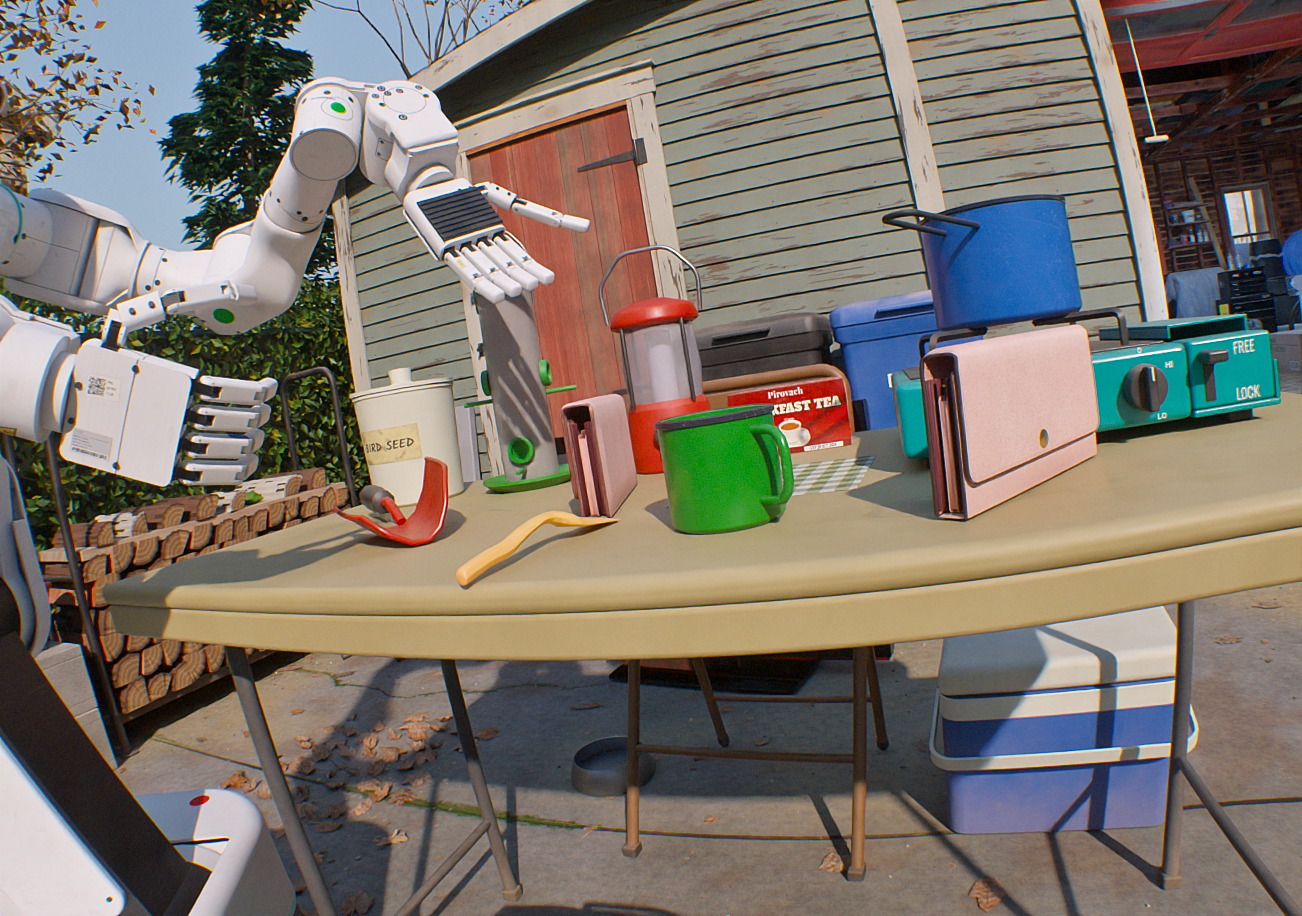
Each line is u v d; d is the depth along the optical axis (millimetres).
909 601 373
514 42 2868
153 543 1940
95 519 2031
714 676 1914
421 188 720
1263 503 305
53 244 711
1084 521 349
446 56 2972
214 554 729
